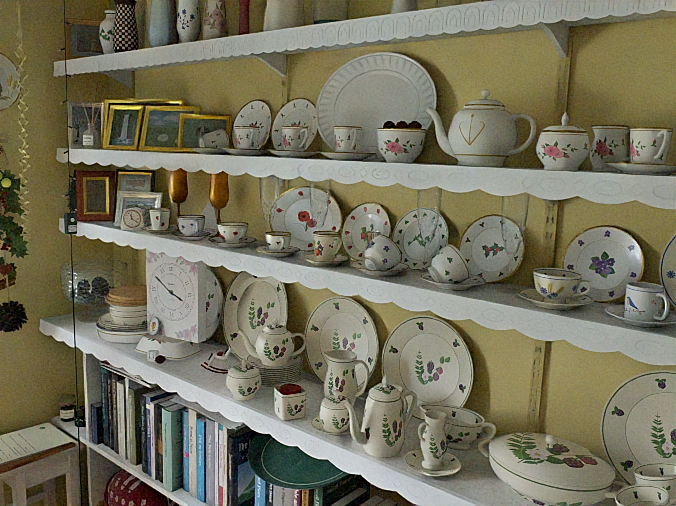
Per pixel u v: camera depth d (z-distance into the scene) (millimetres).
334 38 1394
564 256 1303
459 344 1500
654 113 1190
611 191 1046
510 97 1373
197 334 1938
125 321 2096
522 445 1232
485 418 1495
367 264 1446
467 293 1286
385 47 1572
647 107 1197
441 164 1388
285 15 1538
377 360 1691
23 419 2318
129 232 2020
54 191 2301
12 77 2120
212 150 1760
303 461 1599
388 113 1564
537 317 1154
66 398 2346
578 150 1103
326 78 1706
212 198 1932
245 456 1787
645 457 1240
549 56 1308
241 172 1635
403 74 1532
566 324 1119
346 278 1444
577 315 1134
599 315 1139
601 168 1188
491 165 1256
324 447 1420
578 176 1080
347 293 1447
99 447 2169
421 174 1285
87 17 2311
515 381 1434
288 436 1494
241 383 1606
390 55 1546
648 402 1241
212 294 2107
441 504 1226
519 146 1371
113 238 2086
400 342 1614
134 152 1955
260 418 1555
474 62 1420
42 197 2270
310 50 1689
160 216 1953
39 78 2206
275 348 1703
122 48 1990
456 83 1455
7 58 2092
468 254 1448
